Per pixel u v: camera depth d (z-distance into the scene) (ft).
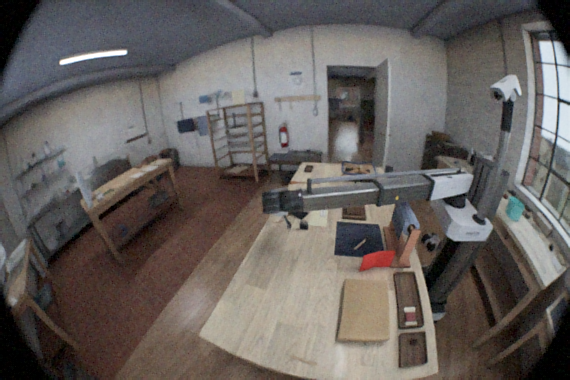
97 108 7.229
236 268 5.474
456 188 1.919
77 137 6.000
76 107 5.362
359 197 1.919
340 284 1.942
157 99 12.903
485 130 4.227
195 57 10.600
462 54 4.516
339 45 8.125
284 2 5.311
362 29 7.251
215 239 6.761
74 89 4.723
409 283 1.714
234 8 4.996
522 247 1.154
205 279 4.995
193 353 2.750
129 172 6.780
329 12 6.221
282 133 10.975
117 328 2.533
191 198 9.906
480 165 1.826
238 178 12.046
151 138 13.106
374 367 0.962
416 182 1.906
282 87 10.210
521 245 1.201
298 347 1.297
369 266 2.048
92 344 1.476
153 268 5.111
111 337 2.146
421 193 1.932
